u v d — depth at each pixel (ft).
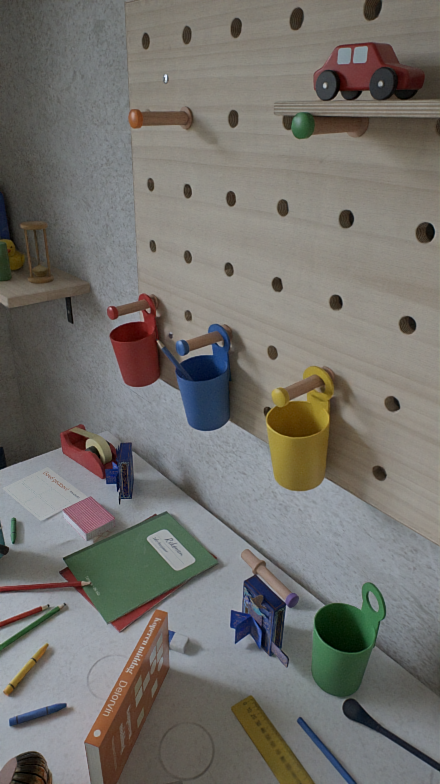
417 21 1.571
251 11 2.009
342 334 2.110
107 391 4.246
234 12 2.070
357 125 1.770
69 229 3.960
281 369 2.434
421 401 1.922
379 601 2.236
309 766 2.095
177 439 3.614
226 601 2.801
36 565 3.001
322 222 2.032
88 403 4.607
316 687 2.386
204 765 2.092
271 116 2.075
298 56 1.909
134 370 3.067
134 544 3.124
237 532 3.367
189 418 2.715
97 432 4.635
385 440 2.095
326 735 2.201
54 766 2.079
